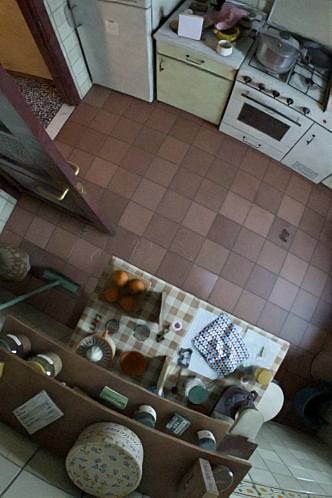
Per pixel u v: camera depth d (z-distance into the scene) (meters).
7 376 0.708
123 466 0.574
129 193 2.306
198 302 1.481
